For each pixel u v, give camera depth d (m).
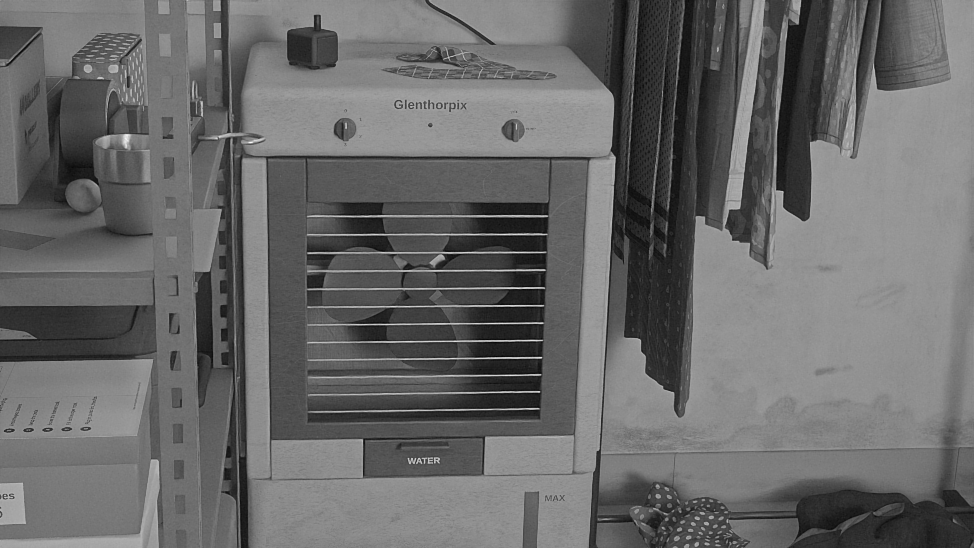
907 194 3.052
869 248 3.078
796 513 3.057
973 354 3.174
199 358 2.109
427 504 2.598
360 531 2.600
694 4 2.491
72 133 1.703
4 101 1.664
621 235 2.644
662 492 3.012
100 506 1.570
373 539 2.607
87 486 1.561
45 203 1.707
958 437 3.229
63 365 1.710
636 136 2.750
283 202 2.414
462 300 2.679
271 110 2.369
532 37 2.875
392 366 2.961
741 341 3.108
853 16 2.534
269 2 2.791
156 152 1.432
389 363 2.958
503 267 2.657
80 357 1.770
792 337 3.118
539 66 2.607
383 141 2.403
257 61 2.571
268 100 2.364
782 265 3.068
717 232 3.032
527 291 2.945
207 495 1.933
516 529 2.631
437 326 2.668
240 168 2.434
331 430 2.539
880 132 3.007
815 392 3.161
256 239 2.427
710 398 3.138
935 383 3.185
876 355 3.151
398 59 2.629
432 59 2.639
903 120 3.005
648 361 2.836
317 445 2.544
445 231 2.640
